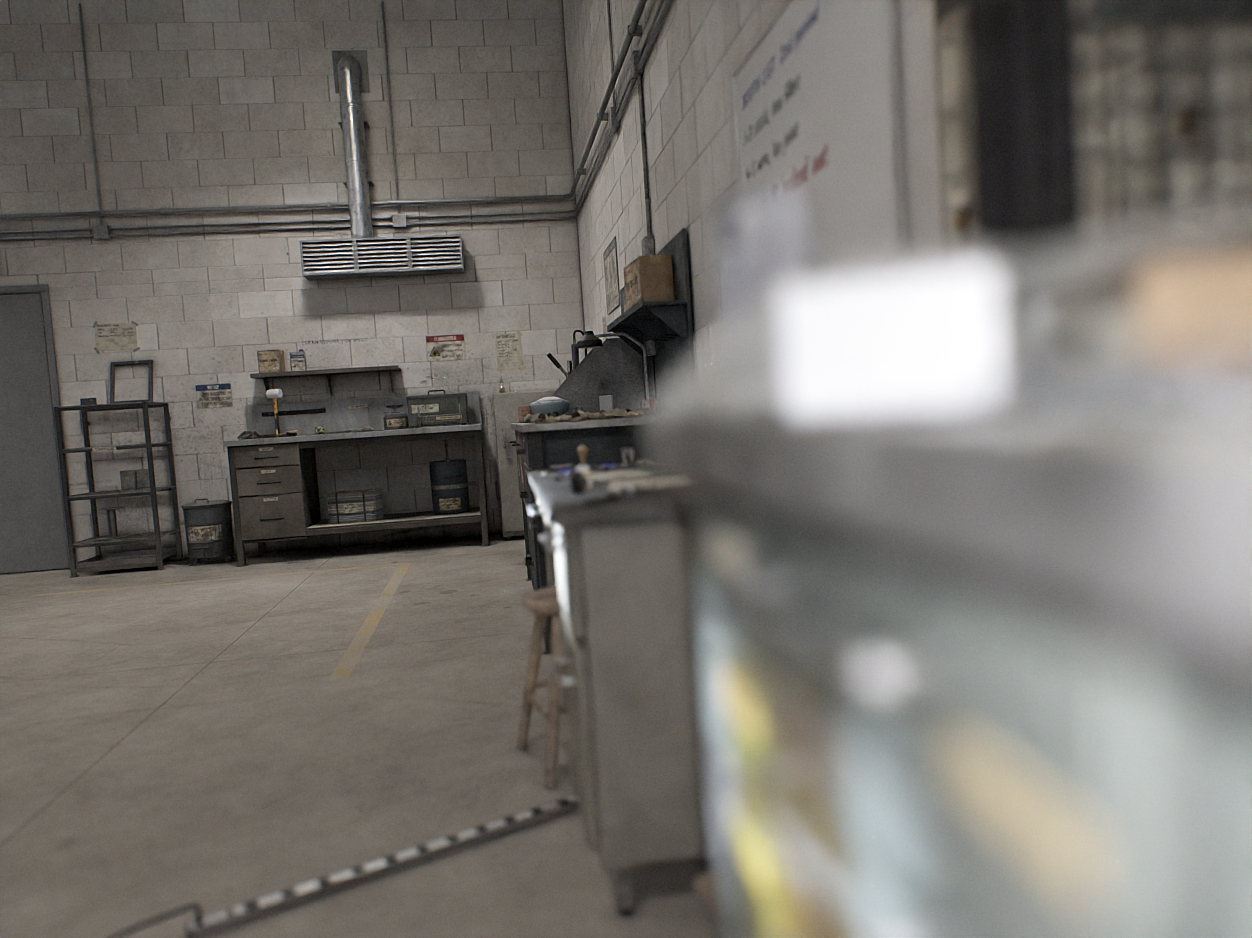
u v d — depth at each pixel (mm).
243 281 7154
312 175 7180
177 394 7133
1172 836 258
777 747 580
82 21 6901
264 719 3031
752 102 2651
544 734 2713
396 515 7191
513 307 7441
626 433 3674
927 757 371
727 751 717
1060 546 223
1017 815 304
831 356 505
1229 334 442
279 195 7155
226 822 2241
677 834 1697
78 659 4061
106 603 5448
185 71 7016
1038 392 314
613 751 1672
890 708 404
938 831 372
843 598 449
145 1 6952
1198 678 251
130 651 4150
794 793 552
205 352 7145
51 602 5611
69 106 6921
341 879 1876
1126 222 686
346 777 2480
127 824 2268
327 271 6996
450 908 1777
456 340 7390
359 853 2031
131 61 6965
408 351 7350
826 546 467
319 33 7130
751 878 671
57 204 6947
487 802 2257
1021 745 302
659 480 2139
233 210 7068
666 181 3955
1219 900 249
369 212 7072
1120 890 258
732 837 712
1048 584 229
